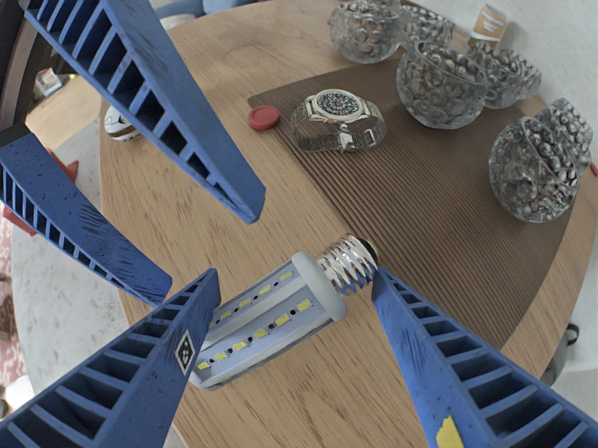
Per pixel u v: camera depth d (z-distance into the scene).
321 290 0.094
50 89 1.657
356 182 0.195
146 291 0.099
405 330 0.077
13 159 0.062
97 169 0.336
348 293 0.103
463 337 0.061
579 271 0.154
